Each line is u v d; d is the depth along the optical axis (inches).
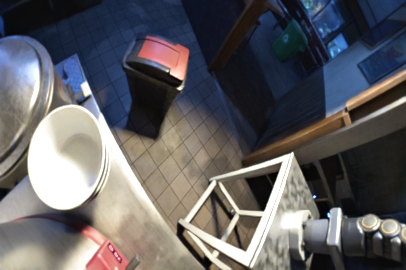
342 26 120.45
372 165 57.96
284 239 16.11
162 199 39.57
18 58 7.00
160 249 9.34
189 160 47.76
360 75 30.38
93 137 7.14
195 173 47.55
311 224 15.58
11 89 6.24
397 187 47.31
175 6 66.25
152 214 9.88
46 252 2.61
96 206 7.84
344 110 27.06
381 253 7.22
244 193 55.82
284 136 48.70
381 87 16.95
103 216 7.93
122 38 45.79
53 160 5.32
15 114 6.56
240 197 54.27
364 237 9.00
